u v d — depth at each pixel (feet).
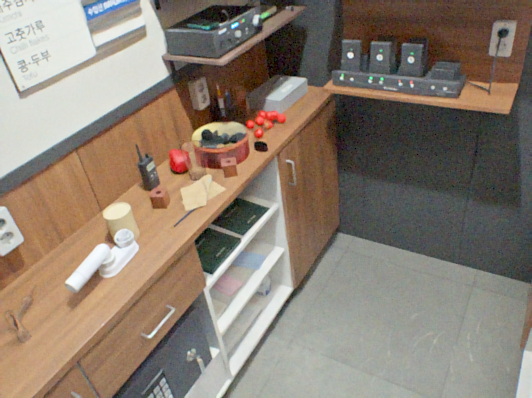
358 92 6.055
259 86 6.903
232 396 6.376
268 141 5.956
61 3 4.171
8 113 4.008
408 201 7.606
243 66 6.928
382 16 6.098
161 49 5.410
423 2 5.753
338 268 8.079
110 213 4.537
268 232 6.878
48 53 4.164
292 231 6.784
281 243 6.871
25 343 3.757
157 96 5.515
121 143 5.186
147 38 5.189
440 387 6.135
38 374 3.502
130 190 5.407
